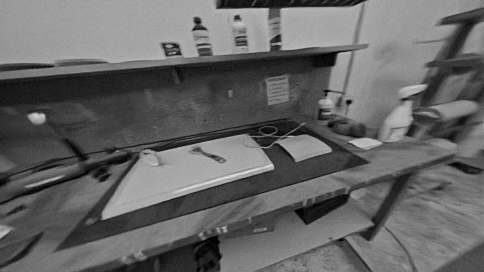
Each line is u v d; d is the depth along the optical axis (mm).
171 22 623
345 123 675
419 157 493
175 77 573
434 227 941
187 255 764
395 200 679
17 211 436
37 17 522
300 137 653
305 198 384
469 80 689
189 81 740
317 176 449
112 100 691
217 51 720
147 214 379
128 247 312
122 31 597
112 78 652
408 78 1155
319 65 829
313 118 944
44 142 700
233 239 815
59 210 427
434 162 487
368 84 1076
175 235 327
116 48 617
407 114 544
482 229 906
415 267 774
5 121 625
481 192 1136
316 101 1010
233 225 348
